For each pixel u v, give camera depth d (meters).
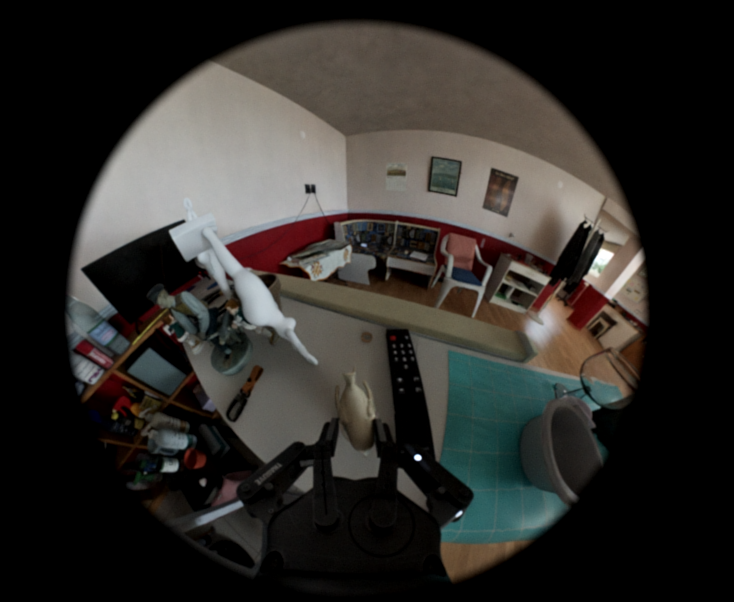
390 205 1.749
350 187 1.751
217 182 0.441
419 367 0.217
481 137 0.622
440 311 0.294
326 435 0.096
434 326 0.260
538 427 0.069
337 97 0.460
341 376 0.210
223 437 0.466
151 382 0.227
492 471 0.072
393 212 1.796
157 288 0.078
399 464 0.069
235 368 0.189
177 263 0.378
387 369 0.218
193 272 0.476
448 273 1.289
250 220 0.784
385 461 0.061
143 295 0.241
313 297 0.339
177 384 0.355
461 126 0.590
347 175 1.628
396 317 0.282
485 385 0.173
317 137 0.878
